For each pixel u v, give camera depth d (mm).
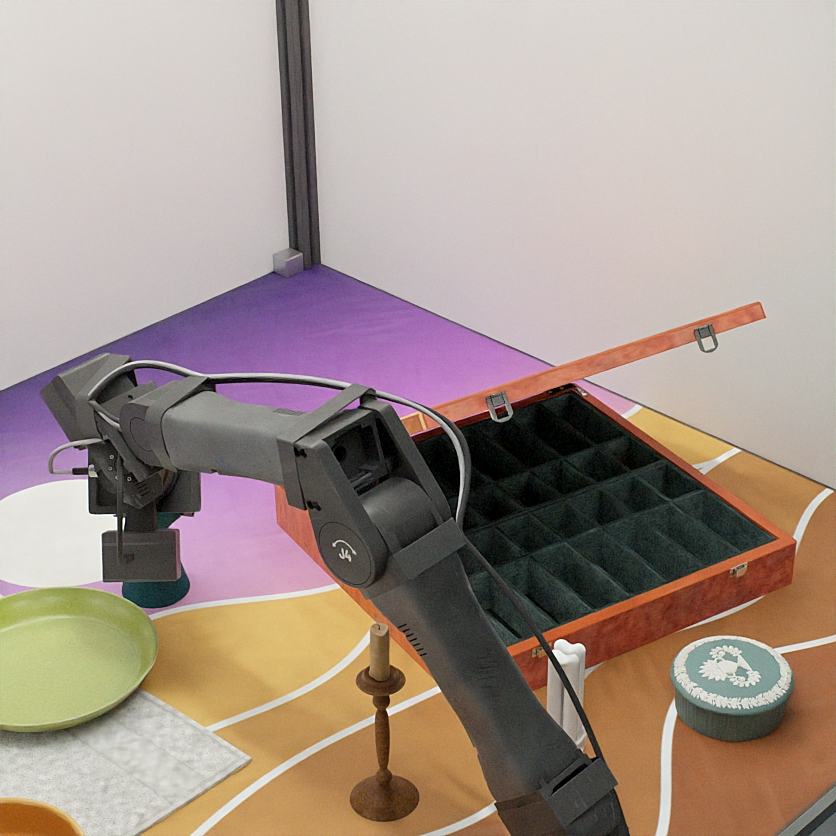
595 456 2021
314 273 2487
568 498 1933
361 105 2328
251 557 1939
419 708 1733
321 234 2486
